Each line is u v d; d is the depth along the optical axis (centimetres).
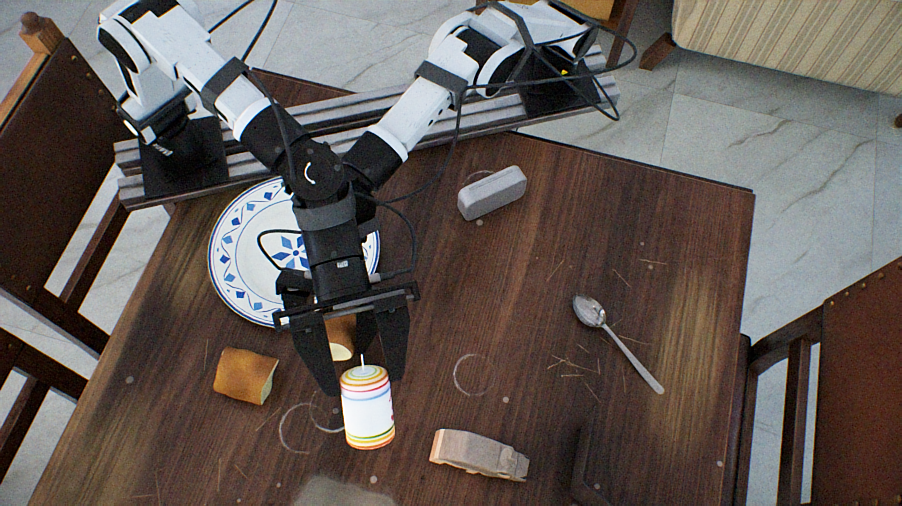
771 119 226.1
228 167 121.6
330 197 77.3
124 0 86.7
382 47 233.5
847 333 113.5
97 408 107.8
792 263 205.7
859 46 201.1
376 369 78.2
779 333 135.9
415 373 111.4
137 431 106.6
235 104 79.1
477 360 112.5
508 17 96.3
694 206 124.9
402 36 235.6
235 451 105.8
